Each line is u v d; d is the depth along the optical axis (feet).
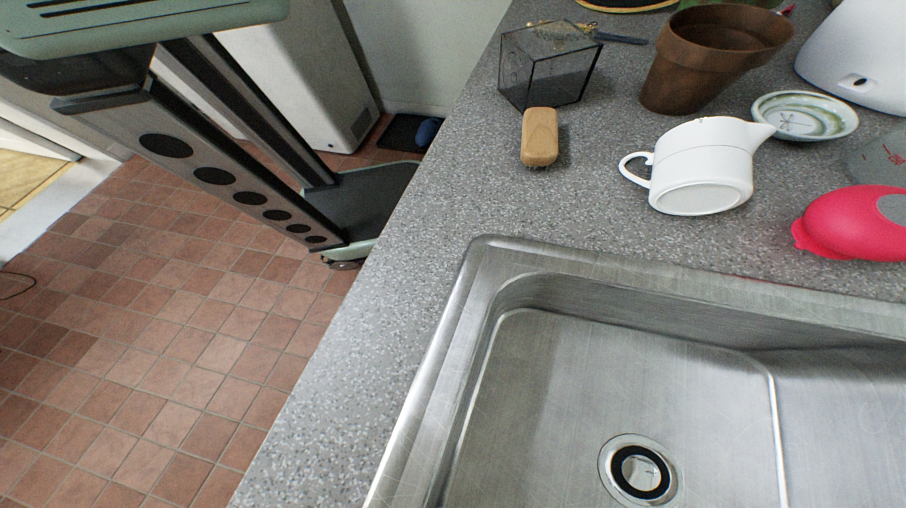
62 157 5.389
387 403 0.720
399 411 0.710
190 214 4.759
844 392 0.941
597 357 1.235
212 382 3.514
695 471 1.041
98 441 3.290
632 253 0.868
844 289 0.783
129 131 1.478
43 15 0.837
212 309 3.956
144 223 4.730
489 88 1.272
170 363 3.654
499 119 1.176
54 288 4.261
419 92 5.007
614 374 1.201
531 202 0.976
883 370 0.849
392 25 3.980
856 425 0.890
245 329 3.797
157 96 1.405
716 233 0.882
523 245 0.888
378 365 0.763
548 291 1.030
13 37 0.870
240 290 4.063
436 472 0.651
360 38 4.275
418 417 0.692
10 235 4.759
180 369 3.612
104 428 3.354
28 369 3.721
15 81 1.133
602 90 1.221
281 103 4.092
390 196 3.634
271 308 3.917
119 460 3.190
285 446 0.690
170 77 4.088
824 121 1.025
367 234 3.391
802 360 1.032
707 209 0.843
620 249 0.877
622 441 1.091
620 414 1.135
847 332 0.752
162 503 2.990
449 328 0.785
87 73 1.150
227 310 3.937
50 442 3.319
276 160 3.124
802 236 0.854
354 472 0.658
